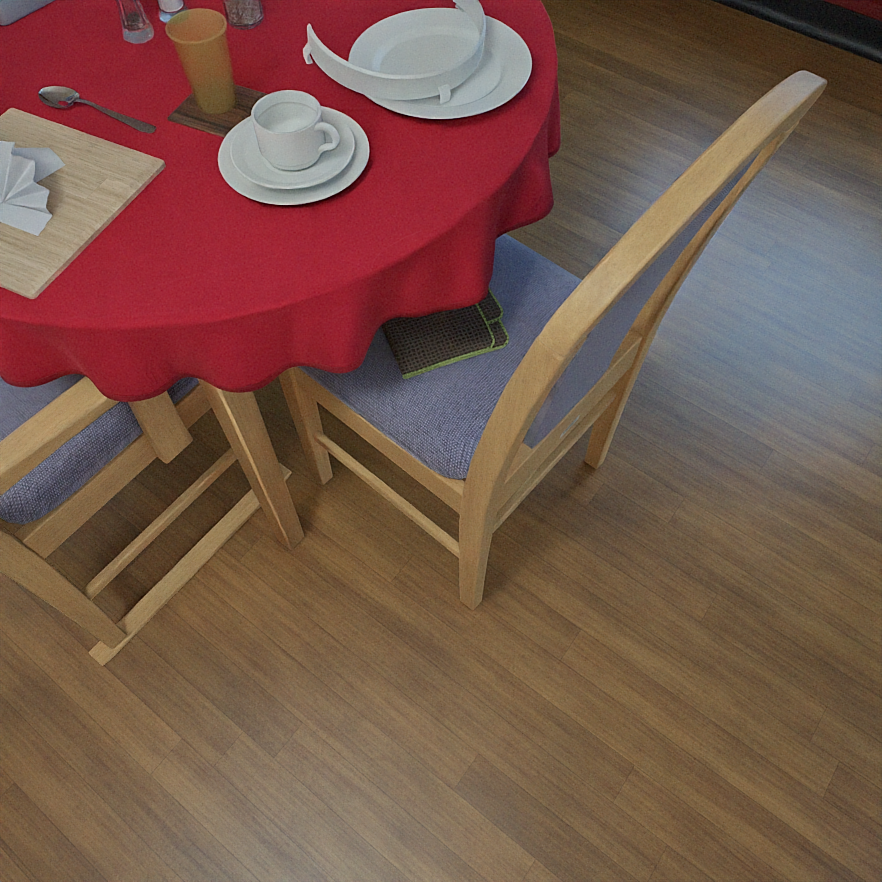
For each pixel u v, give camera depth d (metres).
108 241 0.873
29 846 1.218
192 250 0.867
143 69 1.044
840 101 2.227
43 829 1.231
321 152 0.906
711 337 1.766
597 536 1.503
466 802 1.254
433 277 0.921
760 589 1.448
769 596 1.441
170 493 1.548
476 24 1.055
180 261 0.858
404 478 1.569
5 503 1.021
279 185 0.887
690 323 1.788
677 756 1.293
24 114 0.973
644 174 2.058
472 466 0.952
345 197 0.913
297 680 1.356
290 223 0.890
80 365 0.871
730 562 1.476
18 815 1.241
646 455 1.600
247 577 1.456
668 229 0.605
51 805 1.249
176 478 1.567
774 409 1.662
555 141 1.118
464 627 1.407
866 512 1.534
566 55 2.339
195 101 0.995
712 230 0.965
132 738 1.304
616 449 1.608
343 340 0.885
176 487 1.556
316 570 1.464
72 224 0.870
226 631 1.401
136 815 1.242
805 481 1.570
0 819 1.238
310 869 1.203
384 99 0.982
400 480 1.567
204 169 0.938
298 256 0.862
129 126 0.980
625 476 1.574
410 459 1.109
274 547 1.488
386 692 1.346
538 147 0.994
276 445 1.609
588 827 1.236
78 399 0.924
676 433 1.629
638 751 1.297
